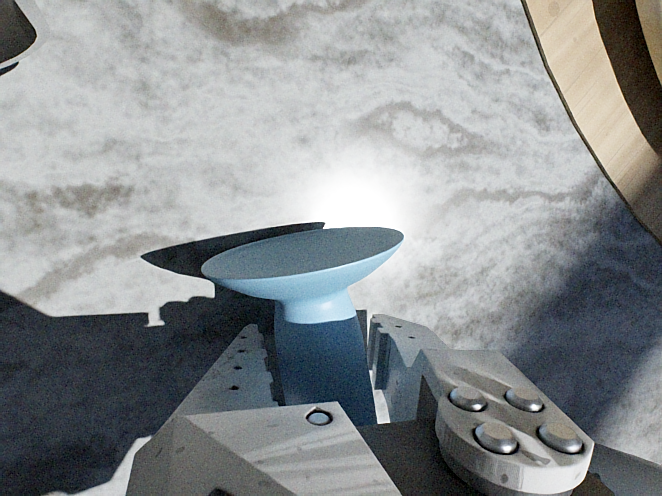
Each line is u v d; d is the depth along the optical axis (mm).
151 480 58
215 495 55
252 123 133
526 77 169
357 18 142
